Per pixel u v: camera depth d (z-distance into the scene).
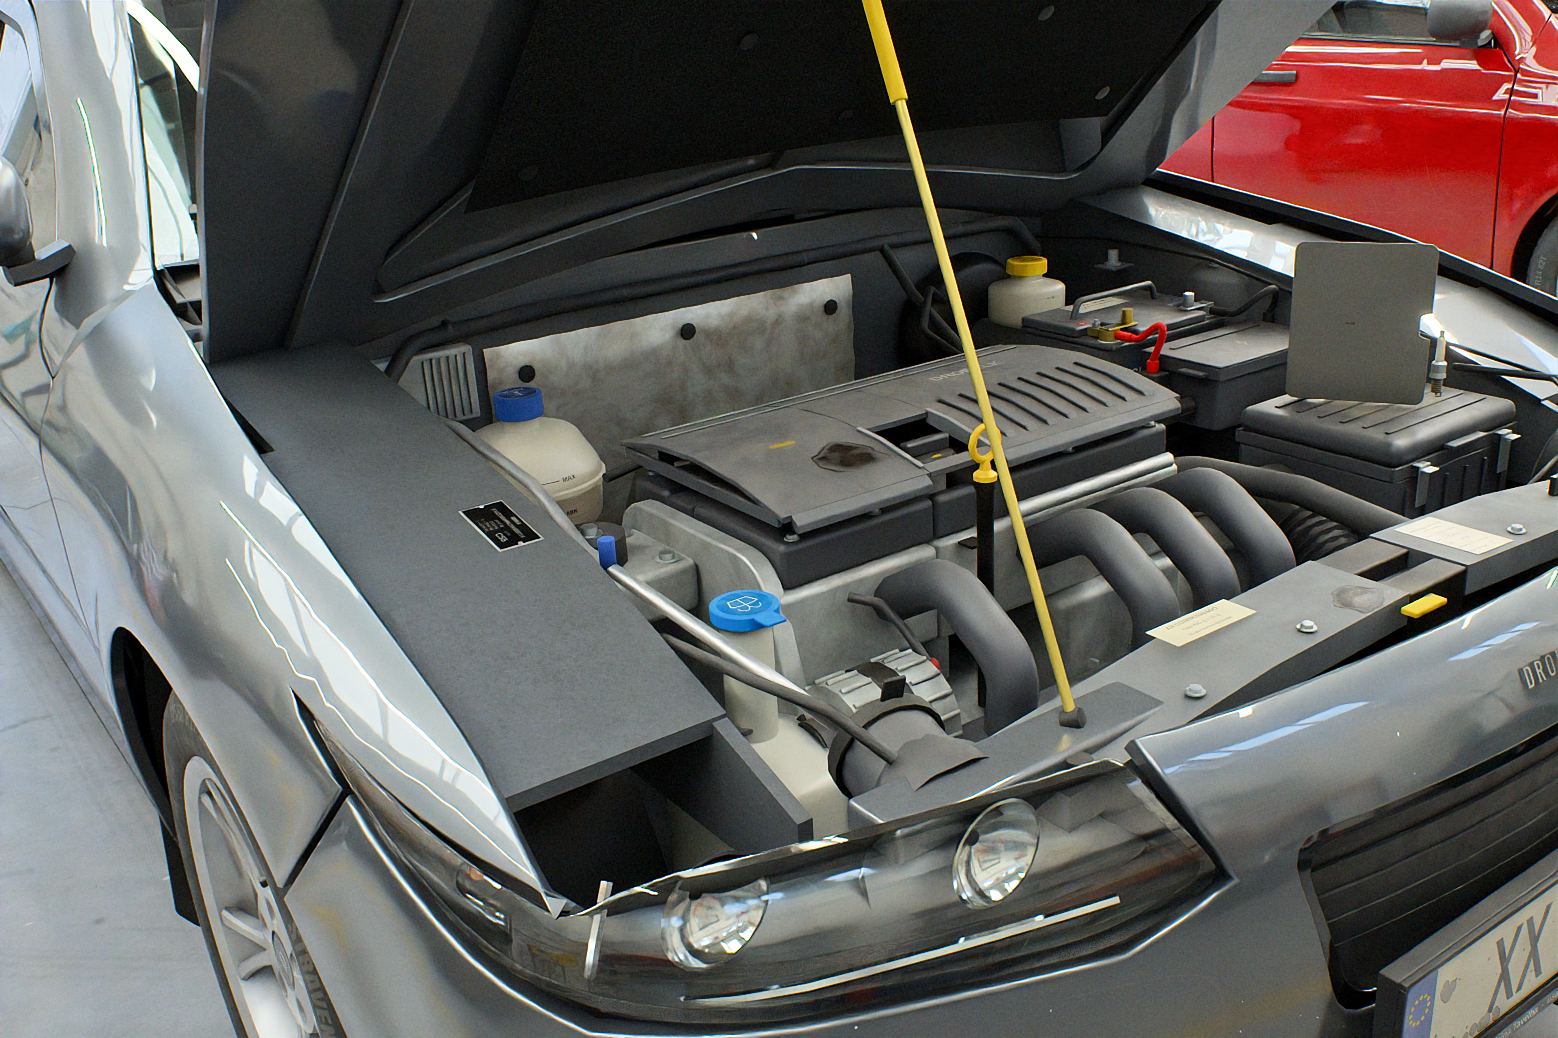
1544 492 1.518
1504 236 4.244
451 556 1.277
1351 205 4.636
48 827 2.407
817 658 1.420
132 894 2.214
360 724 1.084
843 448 1.472
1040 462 1.556
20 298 1.946
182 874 1.857
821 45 1.631
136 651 1.859
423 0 1.250
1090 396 1.614
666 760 1.239
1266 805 1.071
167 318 1.656
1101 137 2.195
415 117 1.396
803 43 1.610
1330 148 4.620
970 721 1.389
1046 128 2.133
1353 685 1.129
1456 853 1.184
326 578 1.191
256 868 1.551
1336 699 1.118
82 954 2.082
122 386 1.571
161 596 1.309
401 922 1.031
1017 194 2.256
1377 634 1.252
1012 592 1.560
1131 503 1.521
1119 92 2.051
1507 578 1.475
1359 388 1.792
